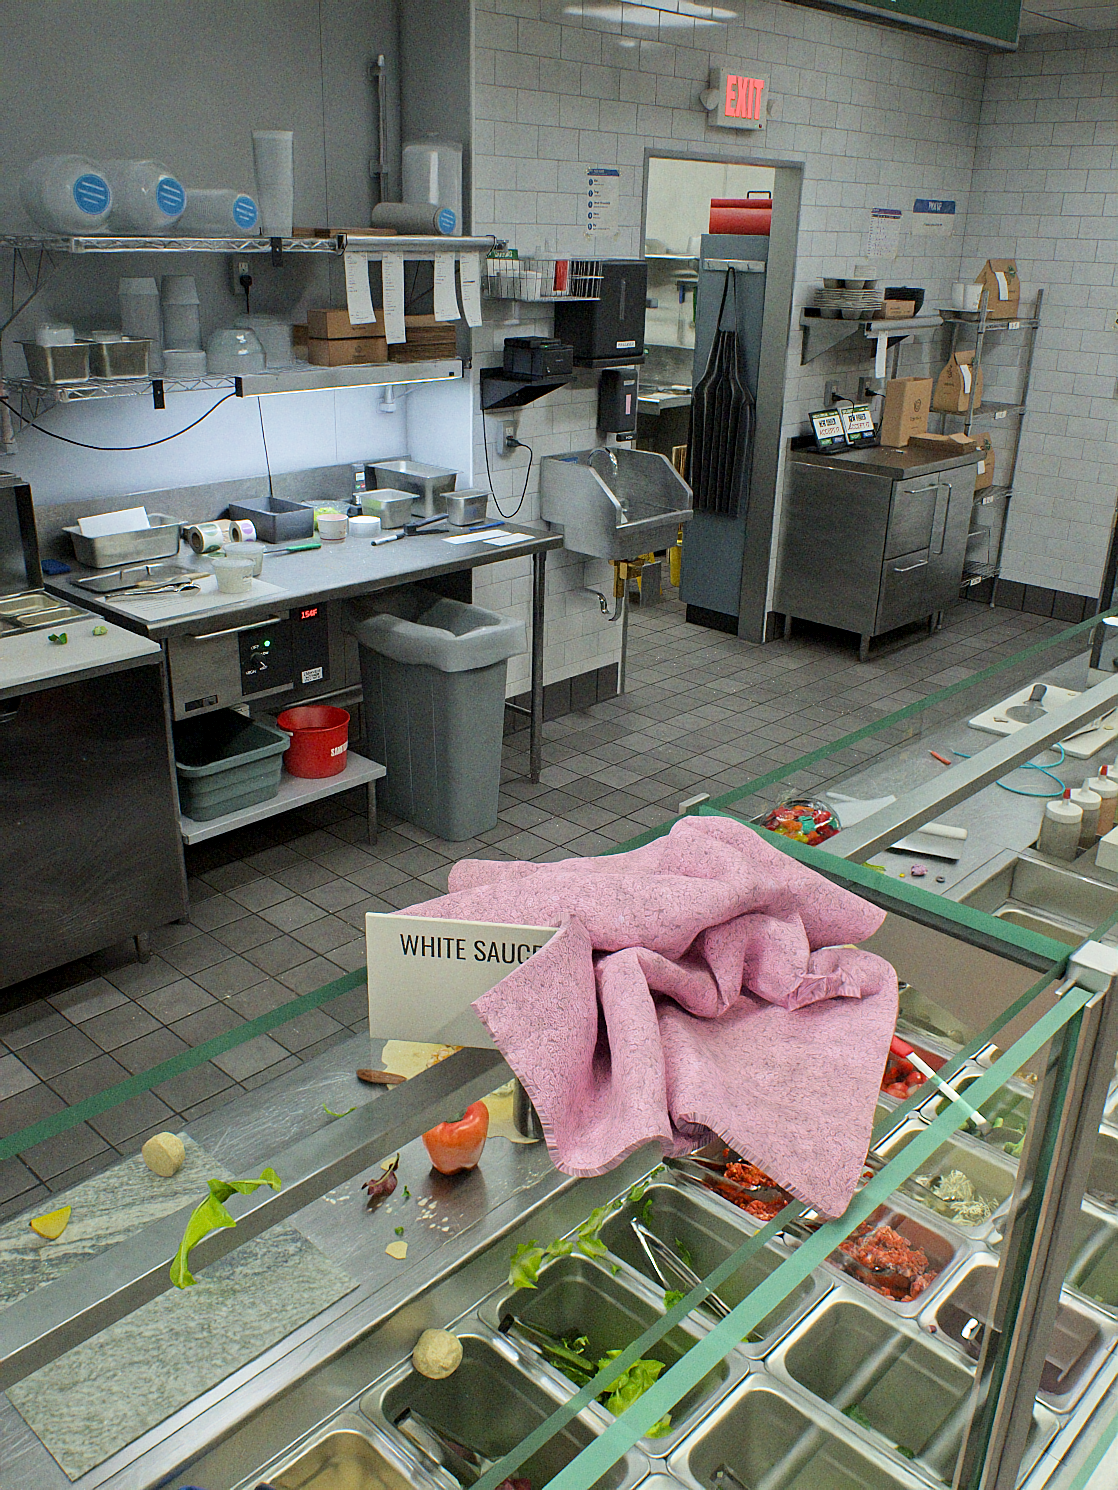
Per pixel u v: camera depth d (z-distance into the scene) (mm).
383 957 541
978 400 6278
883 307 5634
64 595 3479
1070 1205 679
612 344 4525
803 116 5273
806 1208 1553
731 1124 480
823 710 5328
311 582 3610
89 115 3527
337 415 4416
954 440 5896
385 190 4237
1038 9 5334
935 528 5897
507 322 4402
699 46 4710
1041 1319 705
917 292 5848
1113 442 6259
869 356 6158
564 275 4167
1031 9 5339
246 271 3979
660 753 4852
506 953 533
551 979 496
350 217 4233
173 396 3950
